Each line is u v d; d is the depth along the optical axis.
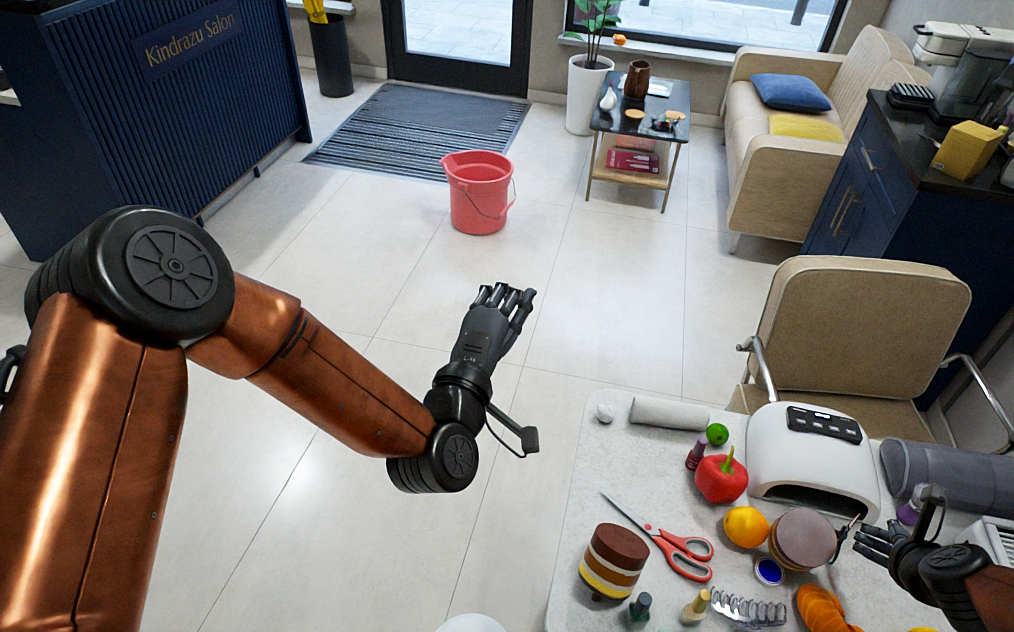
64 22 1.948
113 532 0.317
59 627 0.280
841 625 0.858
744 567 0.958
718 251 2.955
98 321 0.351
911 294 1.458
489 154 2.937
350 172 3.299
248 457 1.933
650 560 0.957
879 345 1.523
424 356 2.310
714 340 2.477
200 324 0.391
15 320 2.318
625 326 2.507
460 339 0.668
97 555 0.308
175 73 2.445
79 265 0.353
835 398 1.642
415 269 2.703
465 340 0.662
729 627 0.888
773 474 1.013
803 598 0.892
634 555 0.858
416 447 0.551
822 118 3.175
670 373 2.322
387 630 1.573
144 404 0.353
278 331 0.456
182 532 1.736
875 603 0.928
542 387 2.230
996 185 1.687
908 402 1.656
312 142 3.527
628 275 2.767
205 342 0.432
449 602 1.635
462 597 1.647
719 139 3.900
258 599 1.611
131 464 0.336
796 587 0.939
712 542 0.987
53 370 0.330
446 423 0.584
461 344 0.663
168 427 0.362
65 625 0.283
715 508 1.034
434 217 3.023
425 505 1.845
